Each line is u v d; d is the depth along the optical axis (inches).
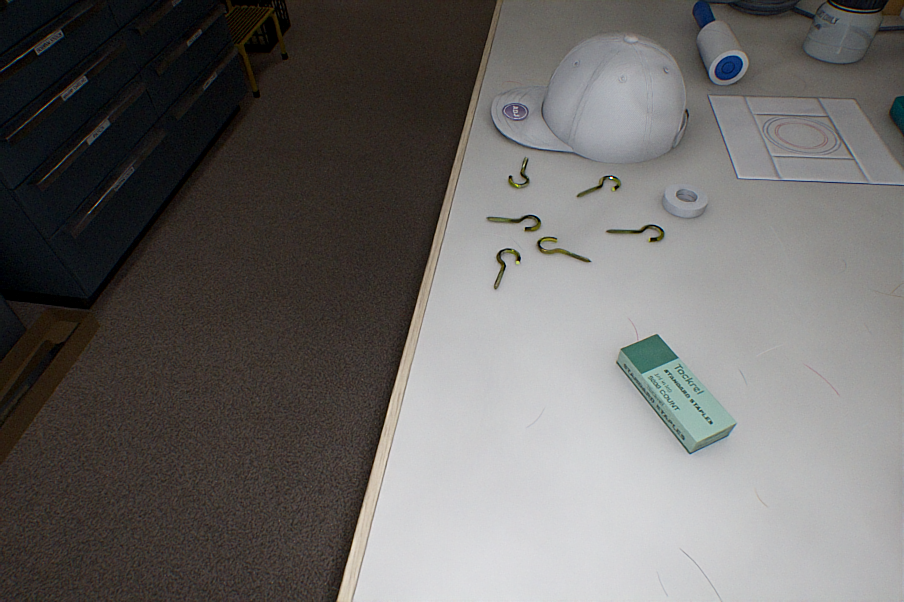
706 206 27.26
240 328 69.42
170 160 81.30
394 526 17.72
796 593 16.12
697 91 34.24
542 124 31.16
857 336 21.94
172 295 73.42
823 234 25.73
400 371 21.56
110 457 58.61
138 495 55.83
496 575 16.69
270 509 54.49
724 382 20.77
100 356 67.27
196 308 71.80
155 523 53.95
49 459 58.68
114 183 69.26
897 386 20.43
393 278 74.16
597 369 21.32
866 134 30.65
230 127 99.53
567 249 25.62
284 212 83.73
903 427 19.38
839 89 33.87
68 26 60.20
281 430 60.04
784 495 17.97
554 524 17.60
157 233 81.54
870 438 19.15
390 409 20.49
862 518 17.43
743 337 22.08
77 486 56.65
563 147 30.28
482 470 18.84
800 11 40.58
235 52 92.71
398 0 133.77
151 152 77.14
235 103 96.85
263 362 65.94
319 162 91.77
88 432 60.62
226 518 54.05
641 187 28.37
